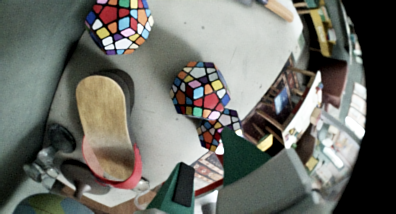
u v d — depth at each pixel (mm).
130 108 174
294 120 703
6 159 92
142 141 233
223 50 173
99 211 851
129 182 178
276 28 149
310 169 1241
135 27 108
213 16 154
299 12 642
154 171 268
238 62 180
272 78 188
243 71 185
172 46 173
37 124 186
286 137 744
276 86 1136
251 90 198
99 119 154
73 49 174
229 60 179
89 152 192
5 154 89
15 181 127
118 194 320
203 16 155
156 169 265
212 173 1647
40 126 204
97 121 156
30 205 86
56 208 118
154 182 287
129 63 181
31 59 94
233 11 148
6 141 91
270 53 170
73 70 182
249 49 170
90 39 165
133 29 106
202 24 160
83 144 173
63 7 89
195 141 236
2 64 53
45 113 203
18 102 103
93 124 160
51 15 82
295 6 637
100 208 842
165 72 187
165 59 180
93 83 132
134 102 204
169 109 209
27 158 182
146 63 182
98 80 131
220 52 175
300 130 768
